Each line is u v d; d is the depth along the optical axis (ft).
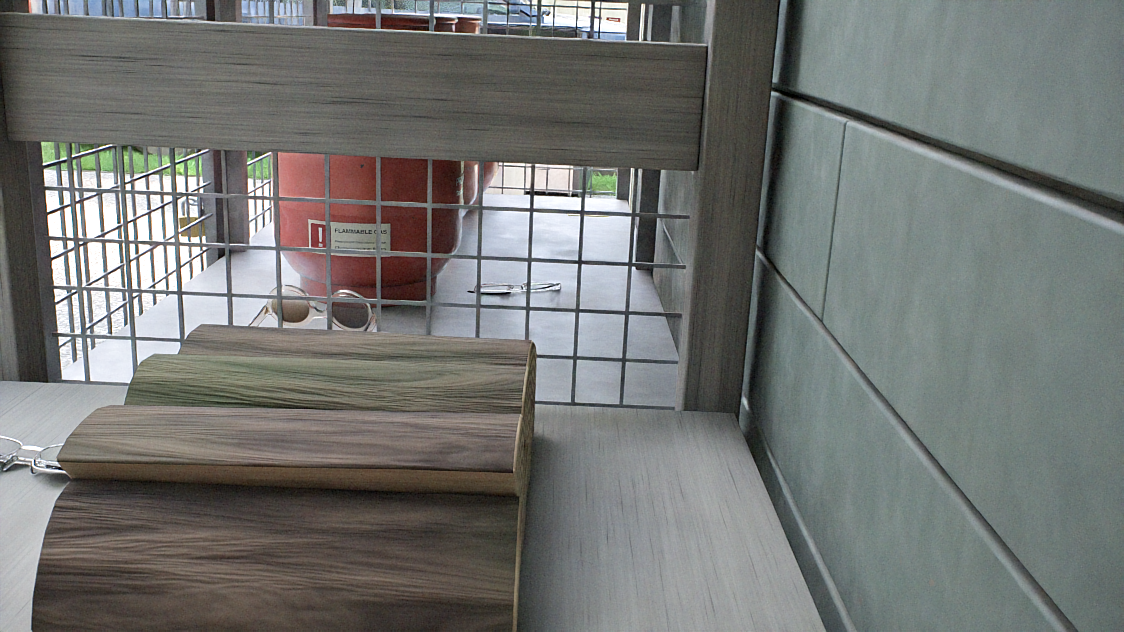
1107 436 1.098
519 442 1.932
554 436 2.739
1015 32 1.373
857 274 2.028
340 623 1.797
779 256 2.738
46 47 2.759
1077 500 1.154
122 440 1.915
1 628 1.810
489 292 5.132
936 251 1.614
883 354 1.848
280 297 3.508
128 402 2.171
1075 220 1.186
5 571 1.988
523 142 2.818
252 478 1.914
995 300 1.391
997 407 1.370
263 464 1.875
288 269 5.394
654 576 2.076
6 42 2.756
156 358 2.261
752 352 3.073
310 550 1.832
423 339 2.520
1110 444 1.092
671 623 1.918
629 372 4.074
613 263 3.470
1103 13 1.151
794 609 1.982
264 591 1.805
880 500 1.845
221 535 1.839
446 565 1.828
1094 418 1.126
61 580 1.803
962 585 1.471
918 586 1.641
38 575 1.805
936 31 1.664
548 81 2.774
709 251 2.839
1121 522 1.064
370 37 2.747
